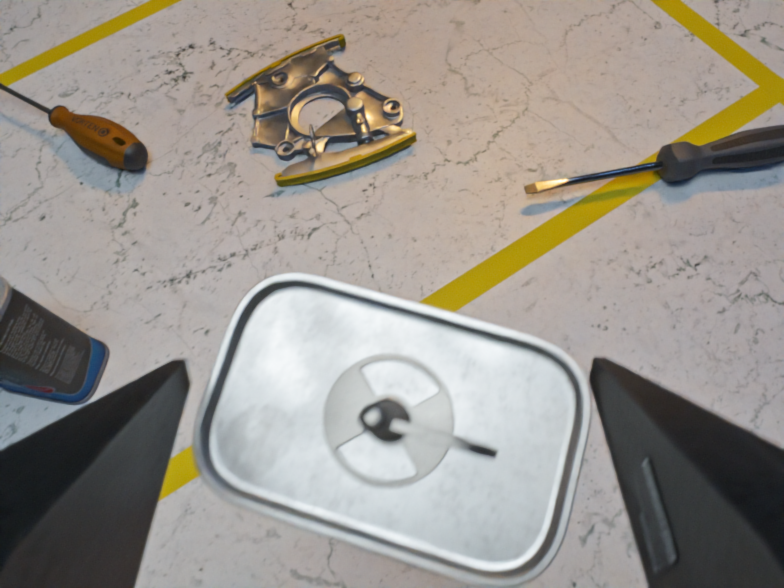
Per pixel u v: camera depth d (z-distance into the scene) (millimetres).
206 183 465
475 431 115
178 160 477
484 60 494
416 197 442
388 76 495
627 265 404
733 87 460
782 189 419
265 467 116
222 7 550
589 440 358
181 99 505
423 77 492
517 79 482
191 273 431
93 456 78
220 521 357
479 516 112
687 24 492
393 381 118
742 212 414
